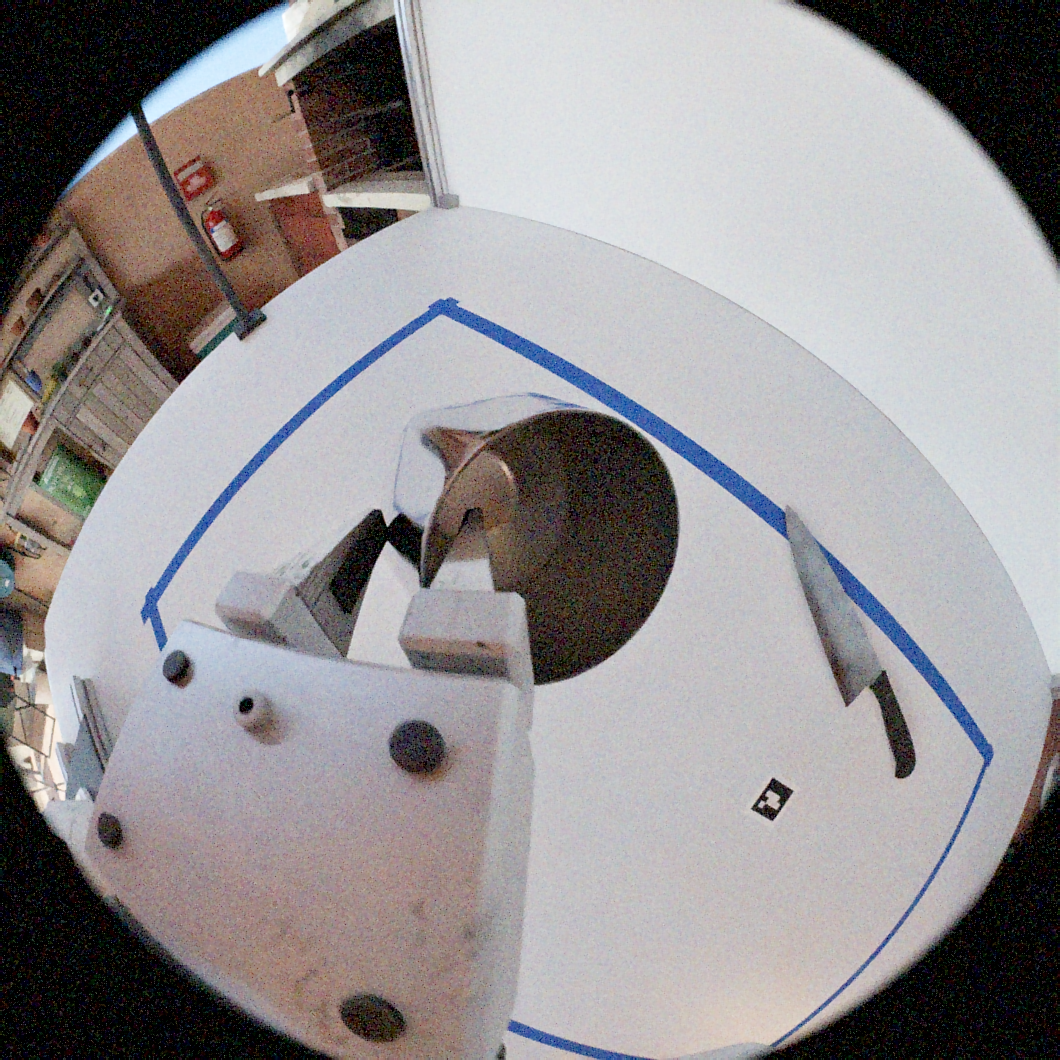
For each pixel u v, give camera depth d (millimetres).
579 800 208
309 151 743
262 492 308
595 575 132
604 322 380
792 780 199
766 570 268
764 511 287
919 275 178
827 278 279
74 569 273
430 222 527
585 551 141
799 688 229
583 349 361
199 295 1376
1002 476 203
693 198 317
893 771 181
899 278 202
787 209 247
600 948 149
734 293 395
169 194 158
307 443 327
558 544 156
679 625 255
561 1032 92
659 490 103
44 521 831
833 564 266
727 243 341
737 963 120
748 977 106
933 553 262
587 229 463
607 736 226
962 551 259
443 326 384
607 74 206
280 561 279
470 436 77
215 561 280
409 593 87
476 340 371
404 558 86
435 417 100
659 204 354
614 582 123
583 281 416
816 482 298
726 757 214
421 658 51
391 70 597
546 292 406
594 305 393
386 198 819
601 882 179
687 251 391
